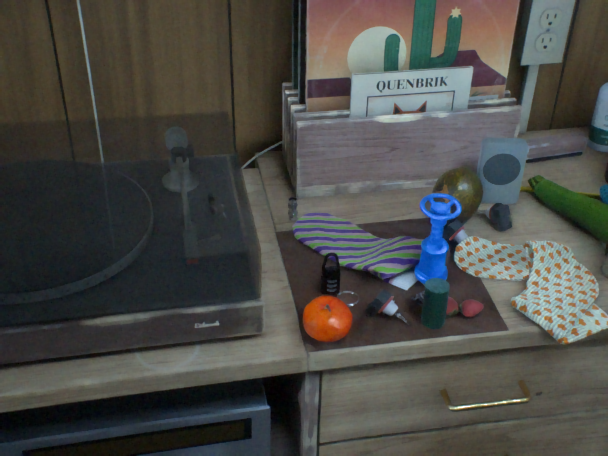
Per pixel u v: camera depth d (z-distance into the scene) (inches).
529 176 57.50
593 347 47.88
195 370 42.43
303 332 44.62
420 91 52.67
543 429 51.07
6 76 52.95
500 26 52.79
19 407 41.49
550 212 54.20
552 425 51.01
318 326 42.96
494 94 55.22
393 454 49.78
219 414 45.89
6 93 53.53
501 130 54.74
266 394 54.09
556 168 58.40
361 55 51.97
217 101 56.41
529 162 58.75
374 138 53.22
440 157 54.99
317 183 54.27
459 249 49.91
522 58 57.43
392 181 55.31
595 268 49.81
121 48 53.25
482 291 47.75
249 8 53.35
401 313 46.05
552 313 45.69
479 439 50.49
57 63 53.14
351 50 51.68
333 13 50.25
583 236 52.27
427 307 44.52
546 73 60.12
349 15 50.50
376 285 47.85
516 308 46.30
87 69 53.60
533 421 50.49
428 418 48.63
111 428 44.99
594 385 49.70
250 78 55.94
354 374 45.53
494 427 50.14
